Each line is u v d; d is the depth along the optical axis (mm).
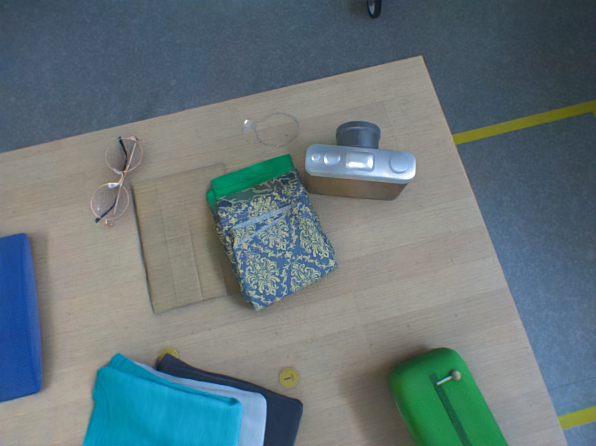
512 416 442
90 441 436
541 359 1210
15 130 1412
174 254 485
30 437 443
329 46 1475
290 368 455
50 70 1467
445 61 1454
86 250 492
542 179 1344
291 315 471
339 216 498
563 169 1351
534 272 1272
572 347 1217
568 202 1324
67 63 1473
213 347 463
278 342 464
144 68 1464
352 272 482
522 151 1369
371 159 422
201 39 1489
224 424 411
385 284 478
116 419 435
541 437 437
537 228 1305
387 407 446
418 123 526
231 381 443
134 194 508
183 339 466
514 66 1446
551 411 443
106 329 470
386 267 483
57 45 1491
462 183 506
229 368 458
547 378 1197
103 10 1525
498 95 1419
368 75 544
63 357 463
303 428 442
